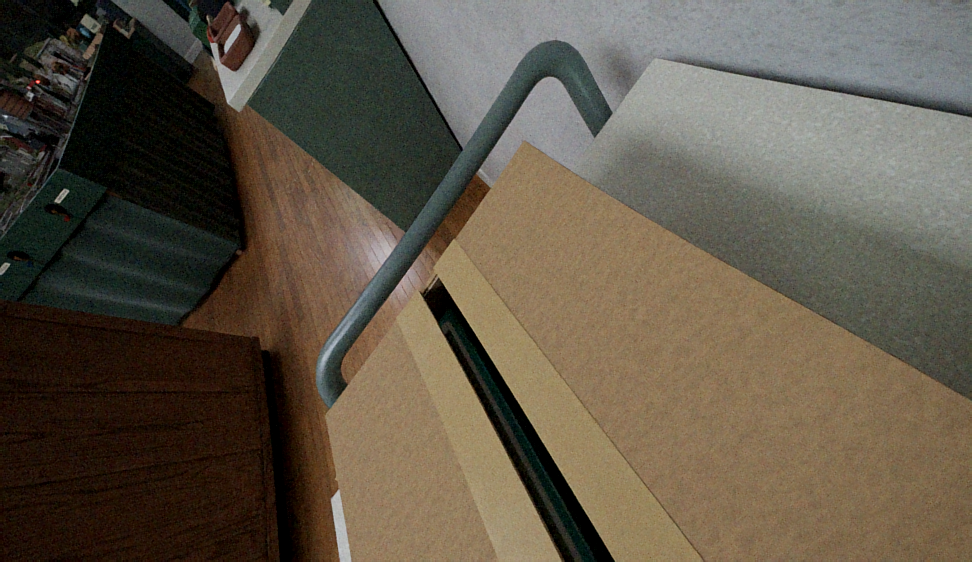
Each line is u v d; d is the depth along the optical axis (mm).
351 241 1944
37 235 1976
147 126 2823
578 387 116
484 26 511
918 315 155
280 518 1443
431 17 682
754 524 87
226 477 1348
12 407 1112
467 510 124
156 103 3174
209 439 1396
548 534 108
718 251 194
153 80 3483
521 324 135
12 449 1055
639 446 102
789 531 85
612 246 126
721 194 203
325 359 268
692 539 91
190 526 1188
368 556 140
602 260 126
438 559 124
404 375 162
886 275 162
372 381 172
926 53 188
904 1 181
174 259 2413
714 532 90
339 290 1841
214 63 1347
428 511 132
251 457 1458
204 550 1174
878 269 164
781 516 86
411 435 148
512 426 144
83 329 1377
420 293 176
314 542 1345
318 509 1389
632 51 312
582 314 123
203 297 2696
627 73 333
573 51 254
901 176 171
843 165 182
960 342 148
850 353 89
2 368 1158
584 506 104
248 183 3055
